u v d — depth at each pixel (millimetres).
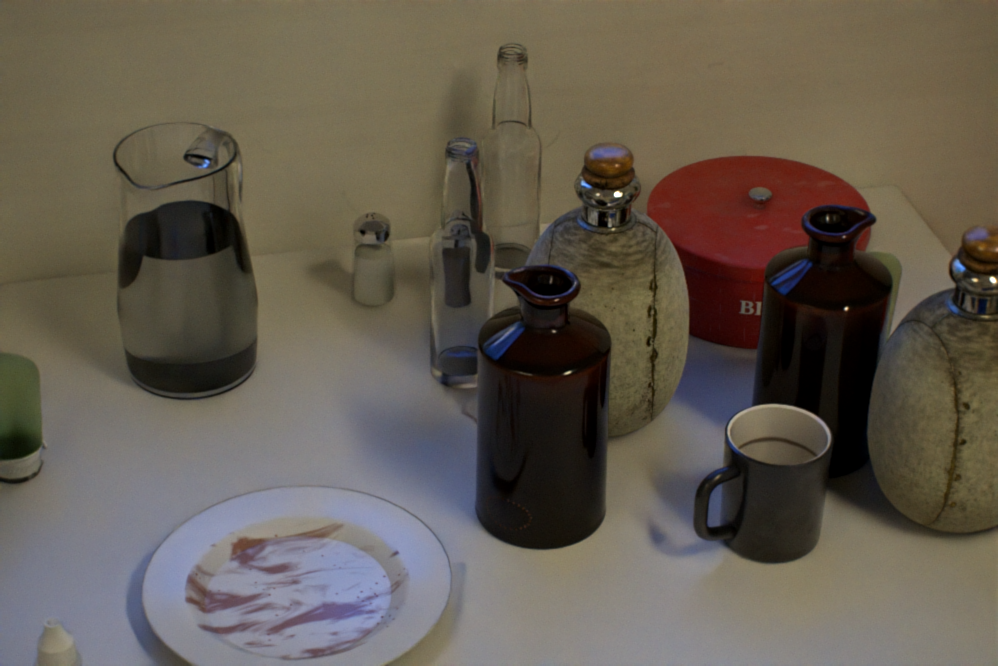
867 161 2154
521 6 1976
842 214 1708
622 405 1759
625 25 2011
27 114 1923
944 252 2065
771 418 1693
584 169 1718
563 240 1730
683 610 1631
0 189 1956
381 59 1973
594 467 1668
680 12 2016
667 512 1730
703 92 2069
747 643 1601
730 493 1664
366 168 2030
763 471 1628
